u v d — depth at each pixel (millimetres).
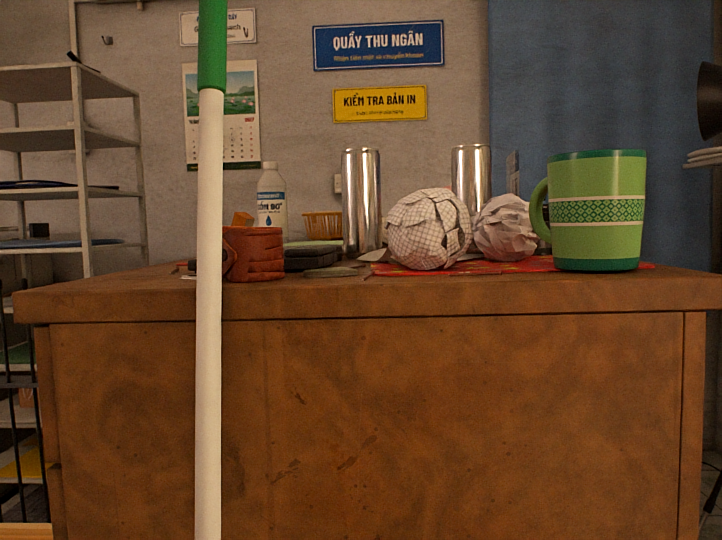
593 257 481
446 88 2013
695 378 449
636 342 450
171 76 2062
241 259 495
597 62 1887
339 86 2032
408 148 2039
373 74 2022
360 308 459
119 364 474
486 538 470
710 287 443
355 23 2010
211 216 450
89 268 1430
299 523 478
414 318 458
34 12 2068
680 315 446
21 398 1599
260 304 463
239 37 2031
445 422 464
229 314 465
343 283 468
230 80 2048
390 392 464
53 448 488
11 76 1452
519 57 1910
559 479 463
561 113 1919
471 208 740
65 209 2127
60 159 2111
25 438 1858
